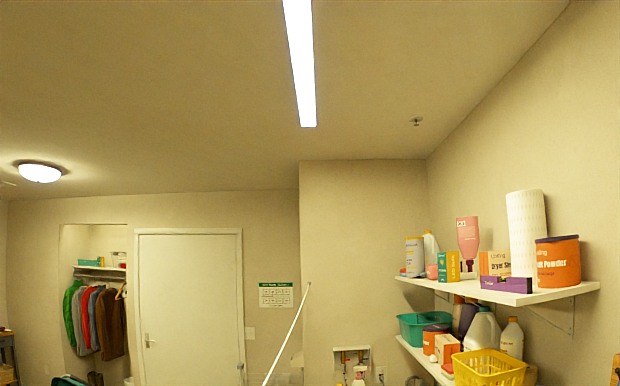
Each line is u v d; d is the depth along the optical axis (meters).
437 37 0.895
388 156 2.102
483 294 0.790
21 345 2.663
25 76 0.843
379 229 2.073
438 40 0.909
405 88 1.225
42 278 2.823
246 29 0.853
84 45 0.785
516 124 1.041
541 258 0.724
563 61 0.730
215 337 2.751
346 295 2.001
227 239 2.911
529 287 0.660
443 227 1.856
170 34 0.828
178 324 2.769
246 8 0.765
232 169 2.291
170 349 2.723
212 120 1.462
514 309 1.060
